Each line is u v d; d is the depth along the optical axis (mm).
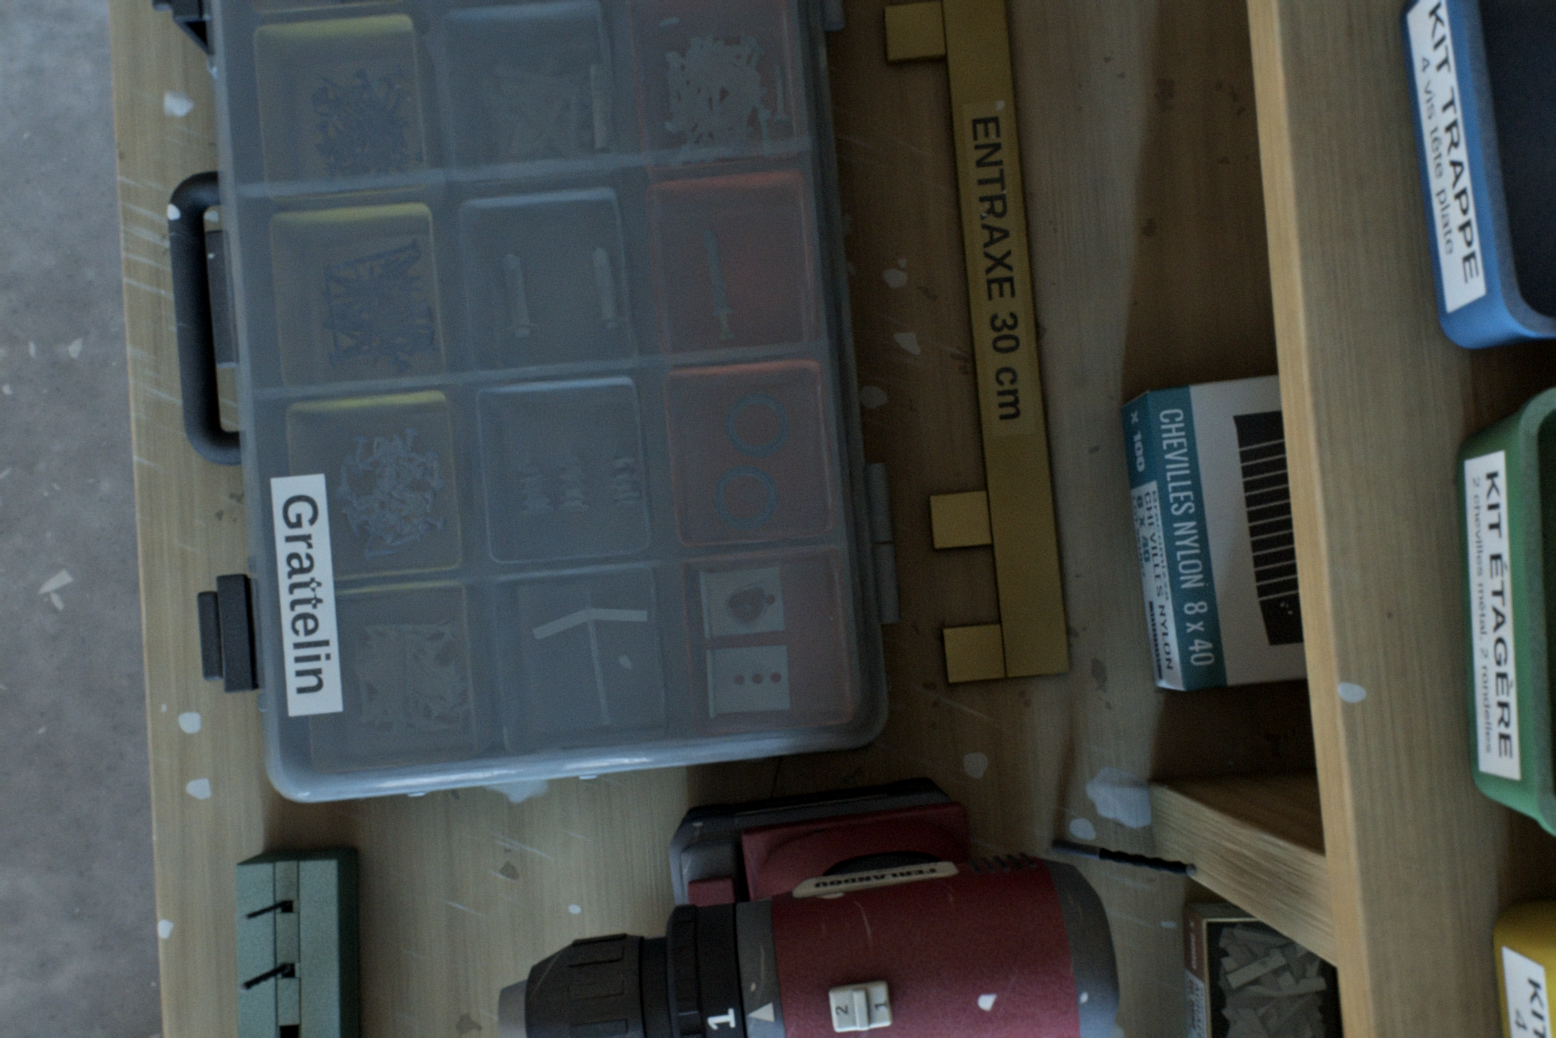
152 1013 1539
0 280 1580
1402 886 418
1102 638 701
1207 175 713
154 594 702
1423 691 421
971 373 708
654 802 697
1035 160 714
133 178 713
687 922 477
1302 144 429
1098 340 709
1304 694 700
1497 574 393
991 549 704
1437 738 420
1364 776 420
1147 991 693
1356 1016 425
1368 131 430
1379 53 431
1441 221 412
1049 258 711
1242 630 652
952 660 695
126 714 1555
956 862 606
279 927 661
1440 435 425
